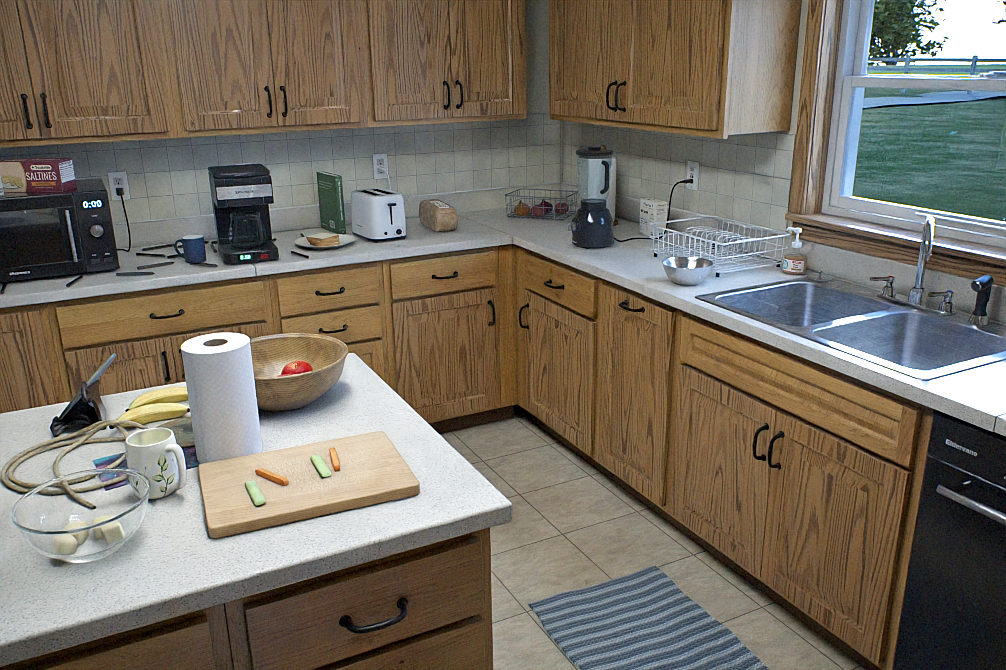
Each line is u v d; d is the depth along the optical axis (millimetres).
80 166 3351
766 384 2401
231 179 3084
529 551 2944
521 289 3698
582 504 3245
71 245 2965
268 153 3668
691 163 3446
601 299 3133
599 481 3417
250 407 1606
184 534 1381
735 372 2505
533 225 3821
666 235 3566
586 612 2609
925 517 1995
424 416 3686
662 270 2997
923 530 2006
